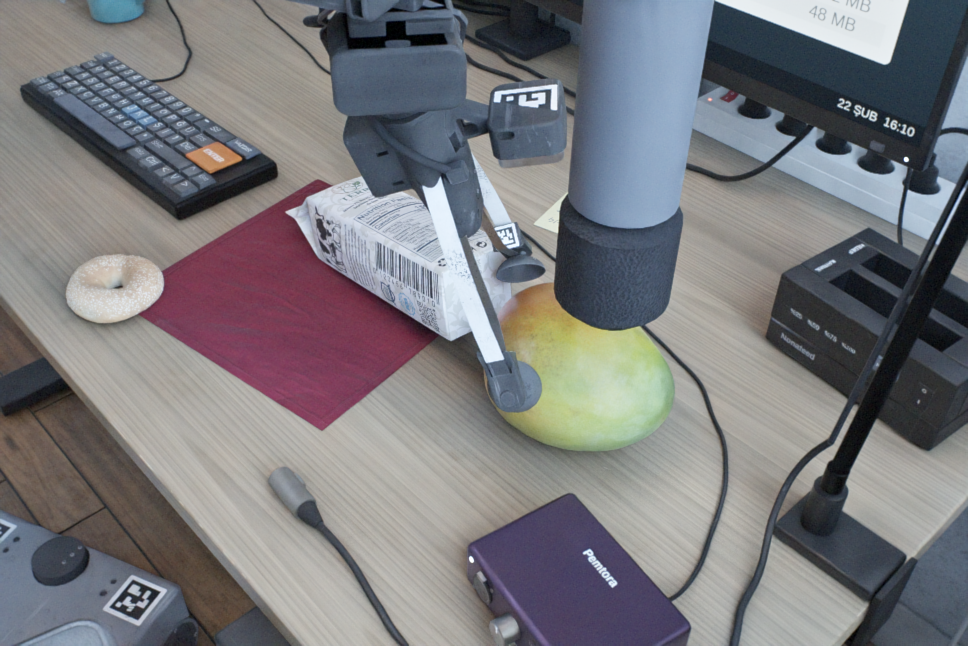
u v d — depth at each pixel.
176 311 0.902
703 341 0.884
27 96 1.177
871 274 0.834
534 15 1.317
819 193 1.072
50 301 0.912
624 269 0.416
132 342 0.871
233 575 0.709
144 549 1.571
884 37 0.828
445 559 0.701
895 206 1.018
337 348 0.867
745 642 0.654
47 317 0.895
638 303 0.430
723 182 1.086
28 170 1.082
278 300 0.917
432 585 0.684
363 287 0.933
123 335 0.878
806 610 0.674
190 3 1.431
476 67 1.289
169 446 0.778
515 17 1.317
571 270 0.430
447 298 0.797
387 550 0.706
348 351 0.865
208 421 0.799
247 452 0.775
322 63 1.291
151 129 1.101
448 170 0.606
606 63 0.365
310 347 0.868
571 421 0.712
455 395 0.827
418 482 0.754
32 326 0.885
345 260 0.904
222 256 0.967
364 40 0.522
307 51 1.310
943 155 1.054
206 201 1.022
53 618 1.293
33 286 0.928
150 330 0.883
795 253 0.987
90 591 1.325
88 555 1.409
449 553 0.705
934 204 0.990
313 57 1.296
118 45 1.322
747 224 1.025
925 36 0.802
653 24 0.349
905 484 0.760
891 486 0.759
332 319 0.897
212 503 0.736
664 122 0.376
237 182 1.040
